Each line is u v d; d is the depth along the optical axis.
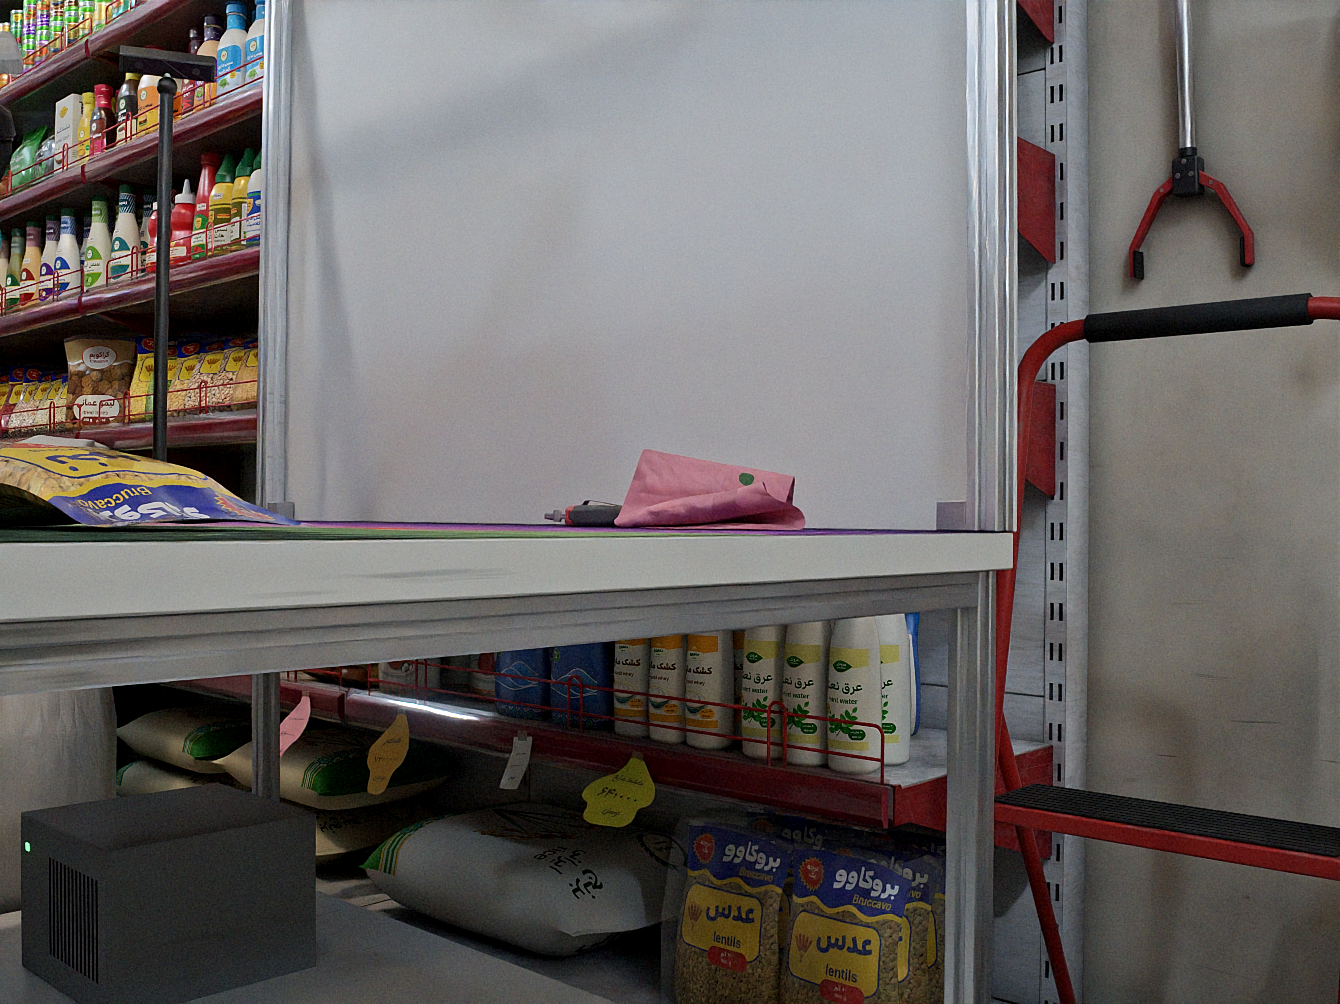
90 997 1.290
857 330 1.200
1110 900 1.602
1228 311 1.221
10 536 0.582
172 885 1.315
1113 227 1.611
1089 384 1.631
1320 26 1.444
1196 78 1.541
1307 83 1.453
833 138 1.221
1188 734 1.540
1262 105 1.488
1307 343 1.453
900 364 1.168
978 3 1.086
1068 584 1.586
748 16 1.294
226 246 2.354
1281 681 1.468
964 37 1.126
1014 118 1.093
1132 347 1.594
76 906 1.312
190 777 2.507
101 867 1.272
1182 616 1.547
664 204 1.370
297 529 0.908
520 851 1.822
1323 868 1.065
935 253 1.144
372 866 1.961
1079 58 1.617
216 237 2.357
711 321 1.323
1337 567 1.429
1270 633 1.477
